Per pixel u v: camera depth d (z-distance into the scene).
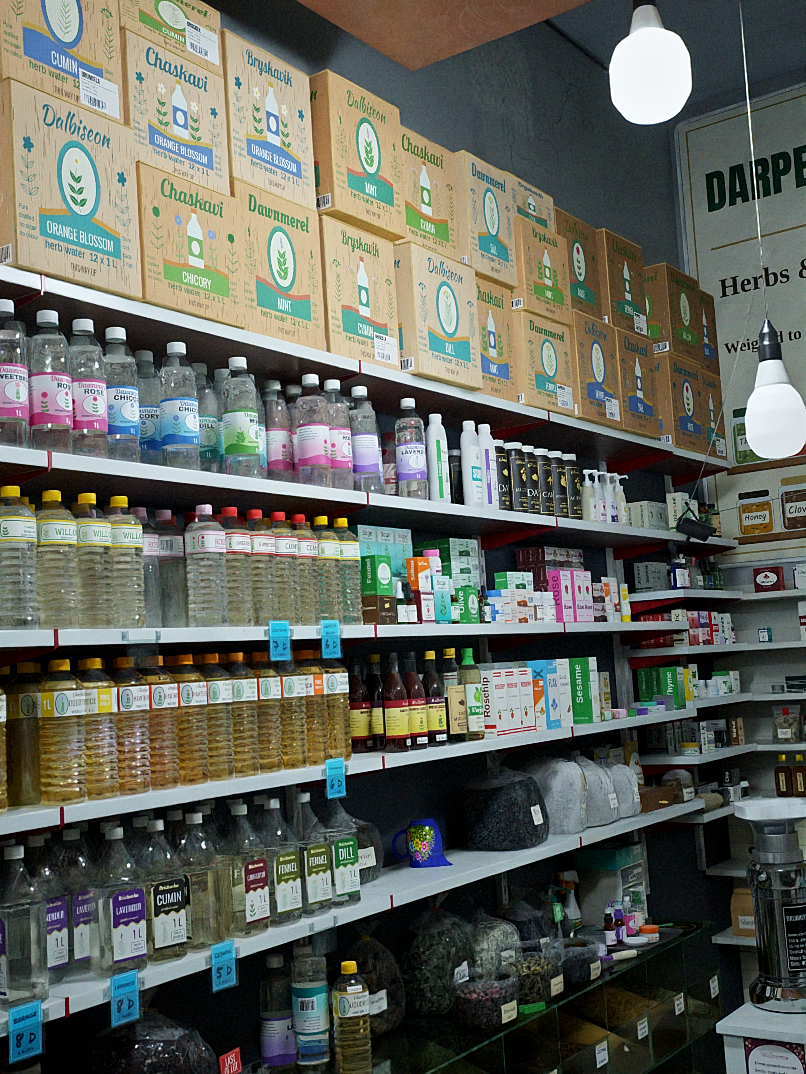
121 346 2.703
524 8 3.028
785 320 5.492
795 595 5.141
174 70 2.759
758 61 5.450
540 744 3.931
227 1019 2.981
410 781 3.675
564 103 5.001
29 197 2.359
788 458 5.464
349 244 3.220
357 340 3.203
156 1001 2.811
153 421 2.731
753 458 5.554
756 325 5.573
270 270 2.948
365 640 3.123
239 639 2.709
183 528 3.033
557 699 3.857
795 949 3.311
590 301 4.338
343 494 3.063
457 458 3.876
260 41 3.478
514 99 4.660
